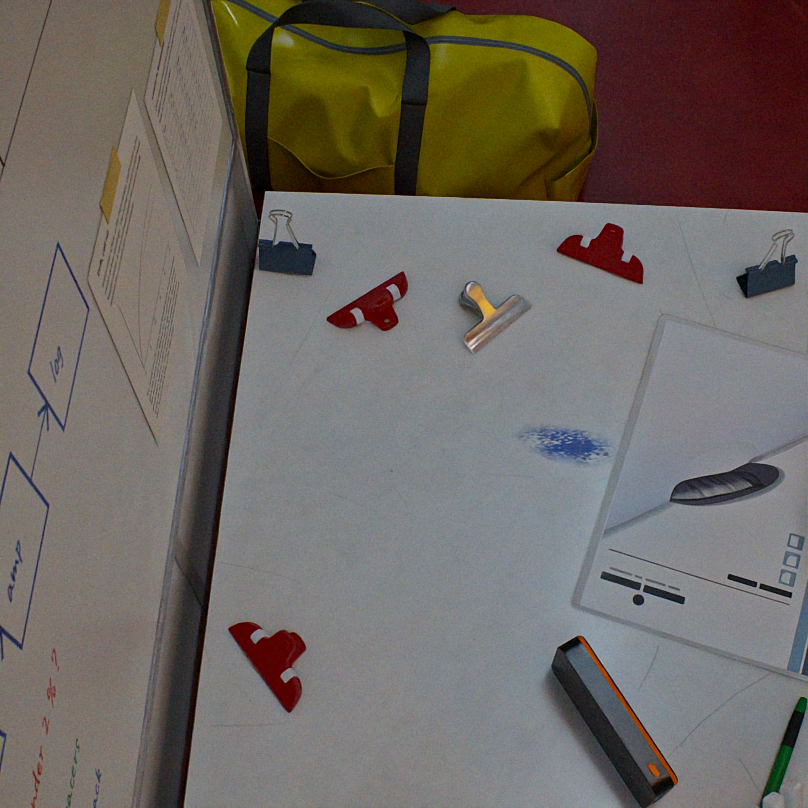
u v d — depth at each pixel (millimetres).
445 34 1872
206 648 1005
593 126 2078
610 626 1011
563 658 938
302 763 961
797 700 980
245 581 1031
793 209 2122
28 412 598
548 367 1124
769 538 1043
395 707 981
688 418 1098
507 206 1208
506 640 1006
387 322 1144
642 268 1160
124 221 751
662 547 1042
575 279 1168
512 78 1848
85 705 709
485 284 1166
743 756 960
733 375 1118
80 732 700
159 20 806
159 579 883
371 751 965
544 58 1841
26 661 606
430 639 1007
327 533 1051
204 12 945
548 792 949
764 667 991
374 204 1211
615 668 995
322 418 1102
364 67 1914
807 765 956
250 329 1145
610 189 2143
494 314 1142
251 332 1144
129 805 814
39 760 628
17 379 581
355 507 1062
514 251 1184
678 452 1083
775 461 1077
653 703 981
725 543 1043
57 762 658
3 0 535
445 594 1025
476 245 1187
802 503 1057
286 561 1040
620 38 2310
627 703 915
